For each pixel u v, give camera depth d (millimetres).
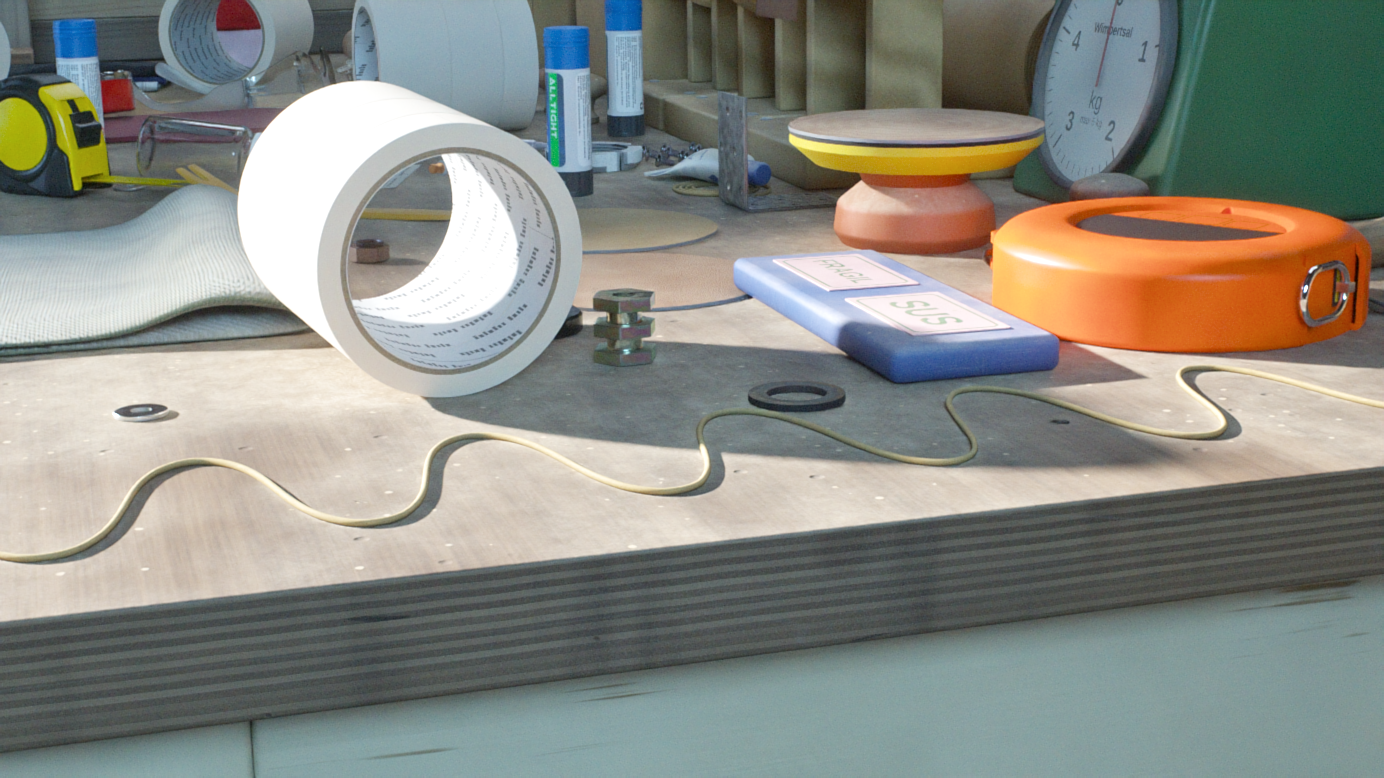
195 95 1717
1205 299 781
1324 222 839
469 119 729
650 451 670
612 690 631
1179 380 741
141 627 538
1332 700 712
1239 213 878
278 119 794
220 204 1006
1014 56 1341
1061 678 677
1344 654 709
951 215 989
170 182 1187
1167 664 688
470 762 622
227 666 547
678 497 621
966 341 753
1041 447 668
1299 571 642
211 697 548
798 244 1022
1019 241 832
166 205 1036
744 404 725
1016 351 757
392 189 1212
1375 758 723
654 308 876
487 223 803
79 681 536
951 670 664
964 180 1005
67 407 735
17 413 728
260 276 803
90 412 728
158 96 1714
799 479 637
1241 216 873
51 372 786
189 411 727
